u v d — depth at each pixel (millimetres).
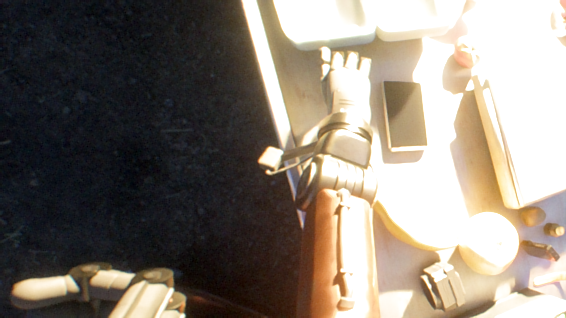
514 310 646
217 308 931
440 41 682
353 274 310
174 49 1126
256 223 1214
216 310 915
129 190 1059
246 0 482
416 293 635
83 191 1011
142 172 1075
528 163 676
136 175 1068
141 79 1084
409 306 627
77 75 1016
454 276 597
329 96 481
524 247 742
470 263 629
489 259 621
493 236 628
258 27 488
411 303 629
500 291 722
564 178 720
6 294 932
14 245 942
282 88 545
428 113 663
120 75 1061
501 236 636
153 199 1085
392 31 553
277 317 1038
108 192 1036
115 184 1044
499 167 688
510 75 665
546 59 813
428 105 663
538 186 686
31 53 974
